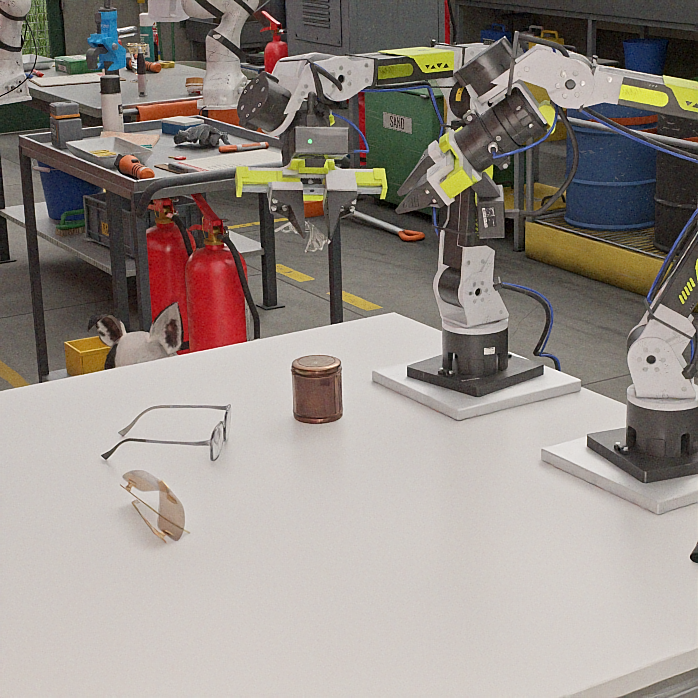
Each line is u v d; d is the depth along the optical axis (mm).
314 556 1750
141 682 1491
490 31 10928
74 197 6241
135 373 2393
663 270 1936
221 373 2381
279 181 1960
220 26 5180
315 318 5655
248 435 2122
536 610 1610
